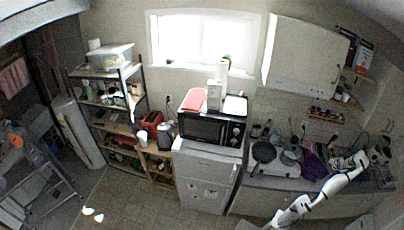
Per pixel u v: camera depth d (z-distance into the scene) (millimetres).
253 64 1249
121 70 1205
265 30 1067
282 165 1246
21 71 1212
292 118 1450
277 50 856
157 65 1450
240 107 1137
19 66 1163
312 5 824
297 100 1327
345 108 1200
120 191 2039
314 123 1408
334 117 1255
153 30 1280
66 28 1387
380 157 1158
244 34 1203
